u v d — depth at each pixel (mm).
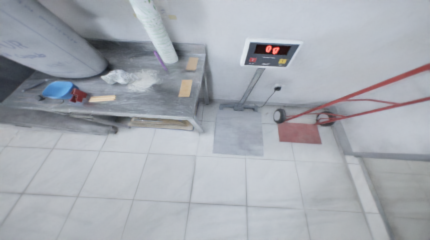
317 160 1095
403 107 792
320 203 952
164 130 1208
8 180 1002
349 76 786
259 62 579
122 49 661
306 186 1003
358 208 940
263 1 422
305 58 662
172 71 597
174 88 550
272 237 860
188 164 1070
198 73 593
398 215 923
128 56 643
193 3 442
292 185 1005
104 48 662
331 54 625
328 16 455
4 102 509
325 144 1161
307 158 1102
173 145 1143
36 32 366
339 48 587
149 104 511
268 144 1155
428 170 1066
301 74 798
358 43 554
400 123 797
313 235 867
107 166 1056
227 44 606
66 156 1090
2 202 935
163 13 482
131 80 560
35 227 872
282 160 1092
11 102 509
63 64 469
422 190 998
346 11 435
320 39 547
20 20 335
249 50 534
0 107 538
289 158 1100
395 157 800
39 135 1173
